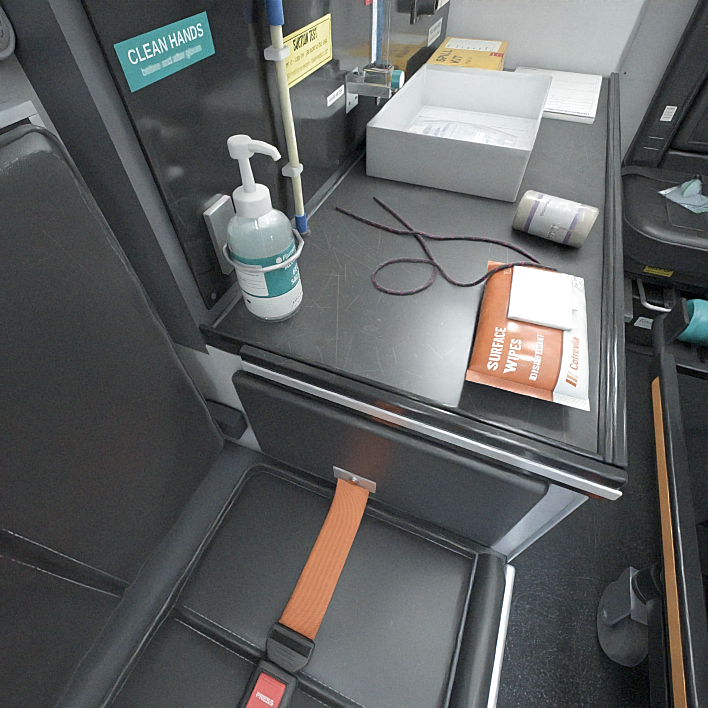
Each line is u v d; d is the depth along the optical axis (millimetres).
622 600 786
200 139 386
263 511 594
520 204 570
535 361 386
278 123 496
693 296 1254
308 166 598
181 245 408
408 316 496
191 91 359
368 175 725
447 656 482
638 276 1258
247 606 517
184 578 553
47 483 327
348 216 643
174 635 503
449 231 611
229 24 378
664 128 1175
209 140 397
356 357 456
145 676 476
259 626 504
